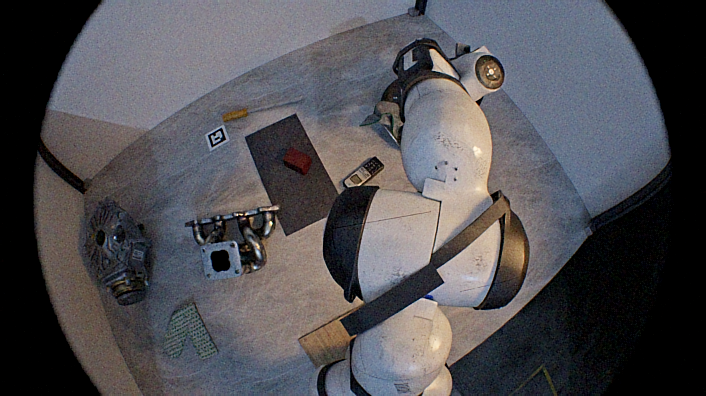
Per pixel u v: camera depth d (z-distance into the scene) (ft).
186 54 2.846
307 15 3.376
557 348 4.656
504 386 4.469
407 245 0.851
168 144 3.341
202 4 2.380
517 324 4.914
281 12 3.122
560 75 2.597
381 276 0.882
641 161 1.869
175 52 2.712
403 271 0.858
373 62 3.760
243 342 2.607
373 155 3.287
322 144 3.326
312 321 2.706
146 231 2.954
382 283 0.888
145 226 2.974
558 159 3.306
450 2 3.513
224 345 2.583
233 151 3.296
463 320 2.706
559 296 5.059
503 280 0.803
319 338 2.609
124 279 2.207
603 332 4.625
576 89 2.472
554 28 2.258
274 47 3.594
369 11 3.816
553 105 2.957
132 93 2.726
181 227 2.985
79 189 2.951
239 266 2.358
